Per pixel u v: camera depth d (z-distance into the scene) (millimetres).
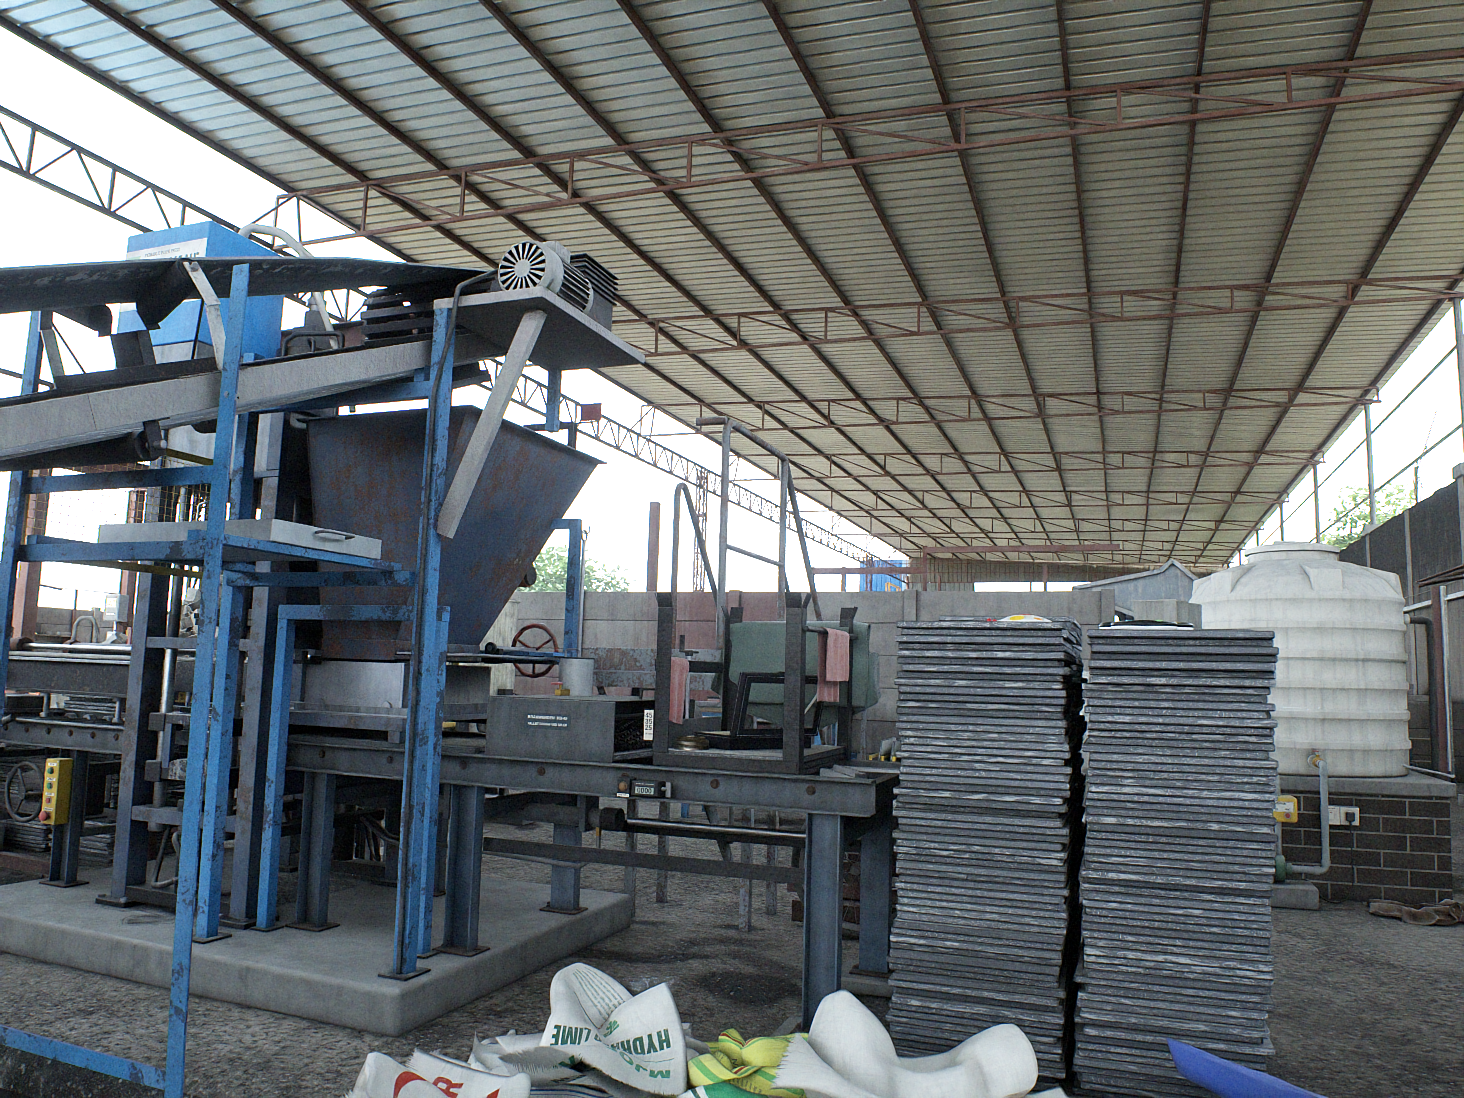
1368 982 3587
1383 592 5291
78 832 3986
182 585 3834
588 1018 2558
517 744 3330
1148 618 3443
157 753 3742
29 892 3793
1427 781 4982
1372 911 4668
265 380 2633
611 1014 2483
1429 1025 3115
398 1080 1887
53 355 2753
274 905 3476
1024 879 2701
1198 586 6063
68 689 4059
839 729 3608
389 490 3622
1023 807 2693
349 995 2916
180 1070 2251
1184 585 10810
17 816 4086
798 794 2996
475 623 4028
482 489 3739
